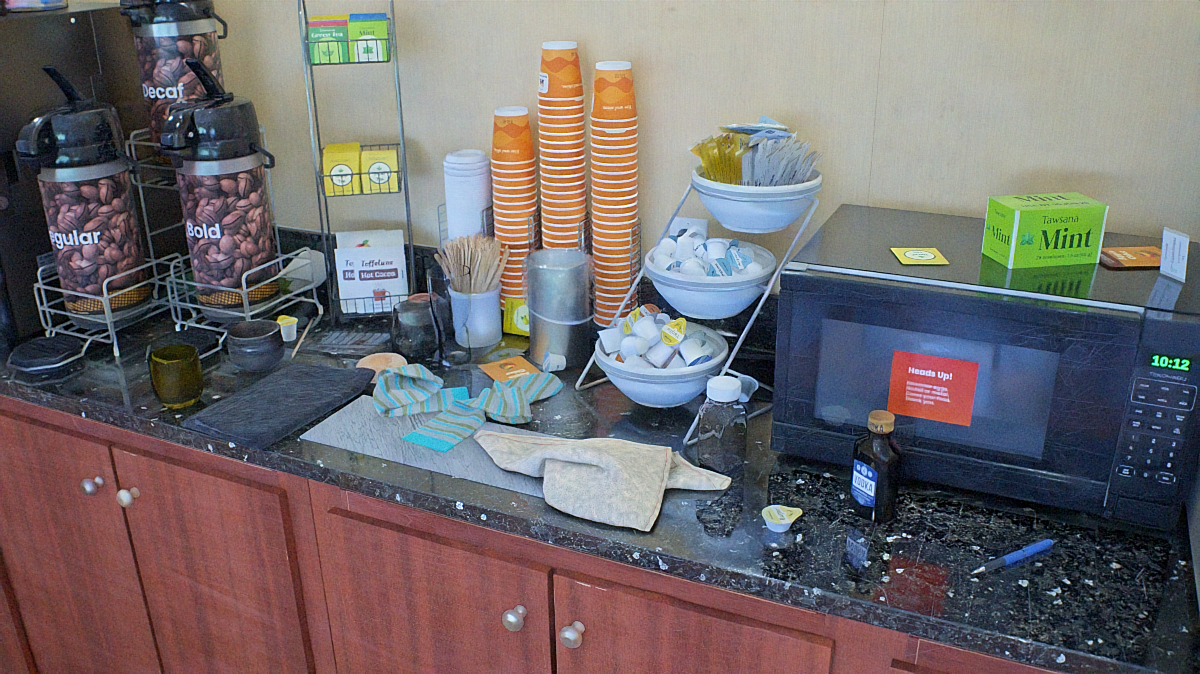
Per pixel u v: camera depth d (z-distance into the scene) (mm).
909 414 1297
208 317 1845
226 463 1545
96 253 1755
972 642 1076
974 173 1542
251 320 1742
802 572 1169
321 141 2058
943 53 1500
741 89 1651
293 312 1975
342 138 2032
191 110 1681
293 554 1541
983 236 1420
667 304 1828
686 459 1420
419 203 2008
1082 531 1235
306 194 2125
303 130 2068
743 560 1193
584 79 1763
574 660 1349
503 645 1397
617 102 1644
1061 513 1274
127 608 1785
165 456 1599
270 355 1691
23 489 1797
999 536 1229
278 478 1505
